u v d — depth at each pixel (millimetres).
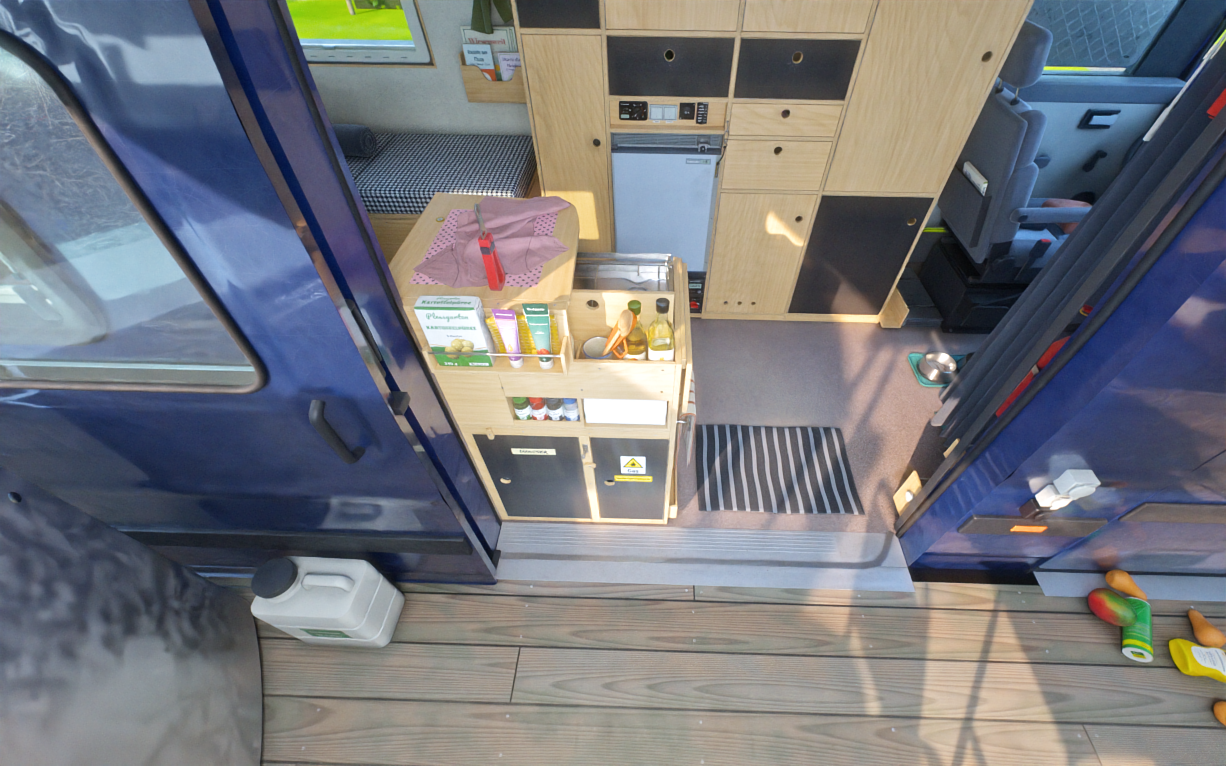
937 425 1929
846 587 1635
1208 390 970
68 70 549
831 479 1909
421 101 2325
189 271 711
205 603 1330
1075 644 1525
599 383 1208
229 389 883
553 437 1390
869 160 1921
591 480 1564
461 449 1384
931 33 1607
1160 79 2170
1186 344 892
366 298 906
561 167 1975
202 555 1492
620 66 1703
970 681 1455
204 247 690
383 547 1369
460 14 2057
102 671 952
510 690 1431
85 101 567
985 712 1403
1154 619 1576
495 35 2094
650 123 1878
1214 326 863
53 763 818
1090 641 1531
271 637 1525
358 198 874
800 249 2228
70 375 913
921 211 2074
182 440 1009
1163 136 1102
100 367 927
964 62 1666
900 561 1697
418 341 1113
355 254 870
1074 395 1041
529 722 1380
